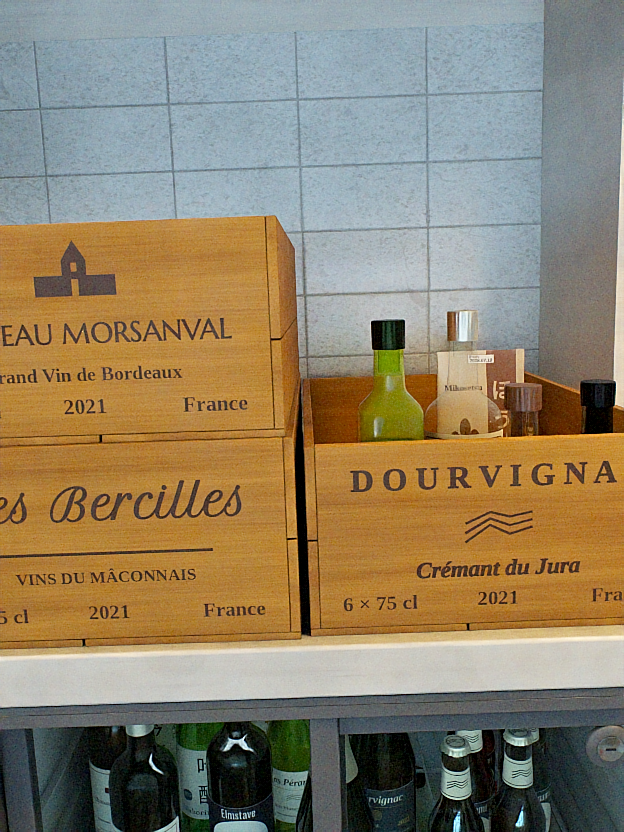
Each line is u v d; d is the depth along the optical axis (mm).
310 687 657
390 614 667
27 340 625
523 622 670
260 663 653
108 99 1179
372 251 1220
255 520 647
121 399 633
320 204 1207
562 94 1092
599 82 955
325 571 660
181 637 665
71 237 610
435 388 1124
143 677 655
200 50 1168
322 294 1233
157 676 655
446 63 1172
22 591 657
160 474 640
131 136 1189
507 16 1162
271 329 622
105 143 1191
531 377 1072
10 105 1181
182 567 654
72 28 1164
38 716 663
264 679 656
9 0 1157
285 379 673
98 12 1160
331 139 1191
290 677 656
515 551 659
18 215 1209
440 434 762
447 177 1201
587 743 674
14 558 652
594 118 976
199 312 620
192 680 656
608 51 924
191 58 1170
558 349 1150
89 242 611
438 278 1227
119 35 1165
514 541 657
